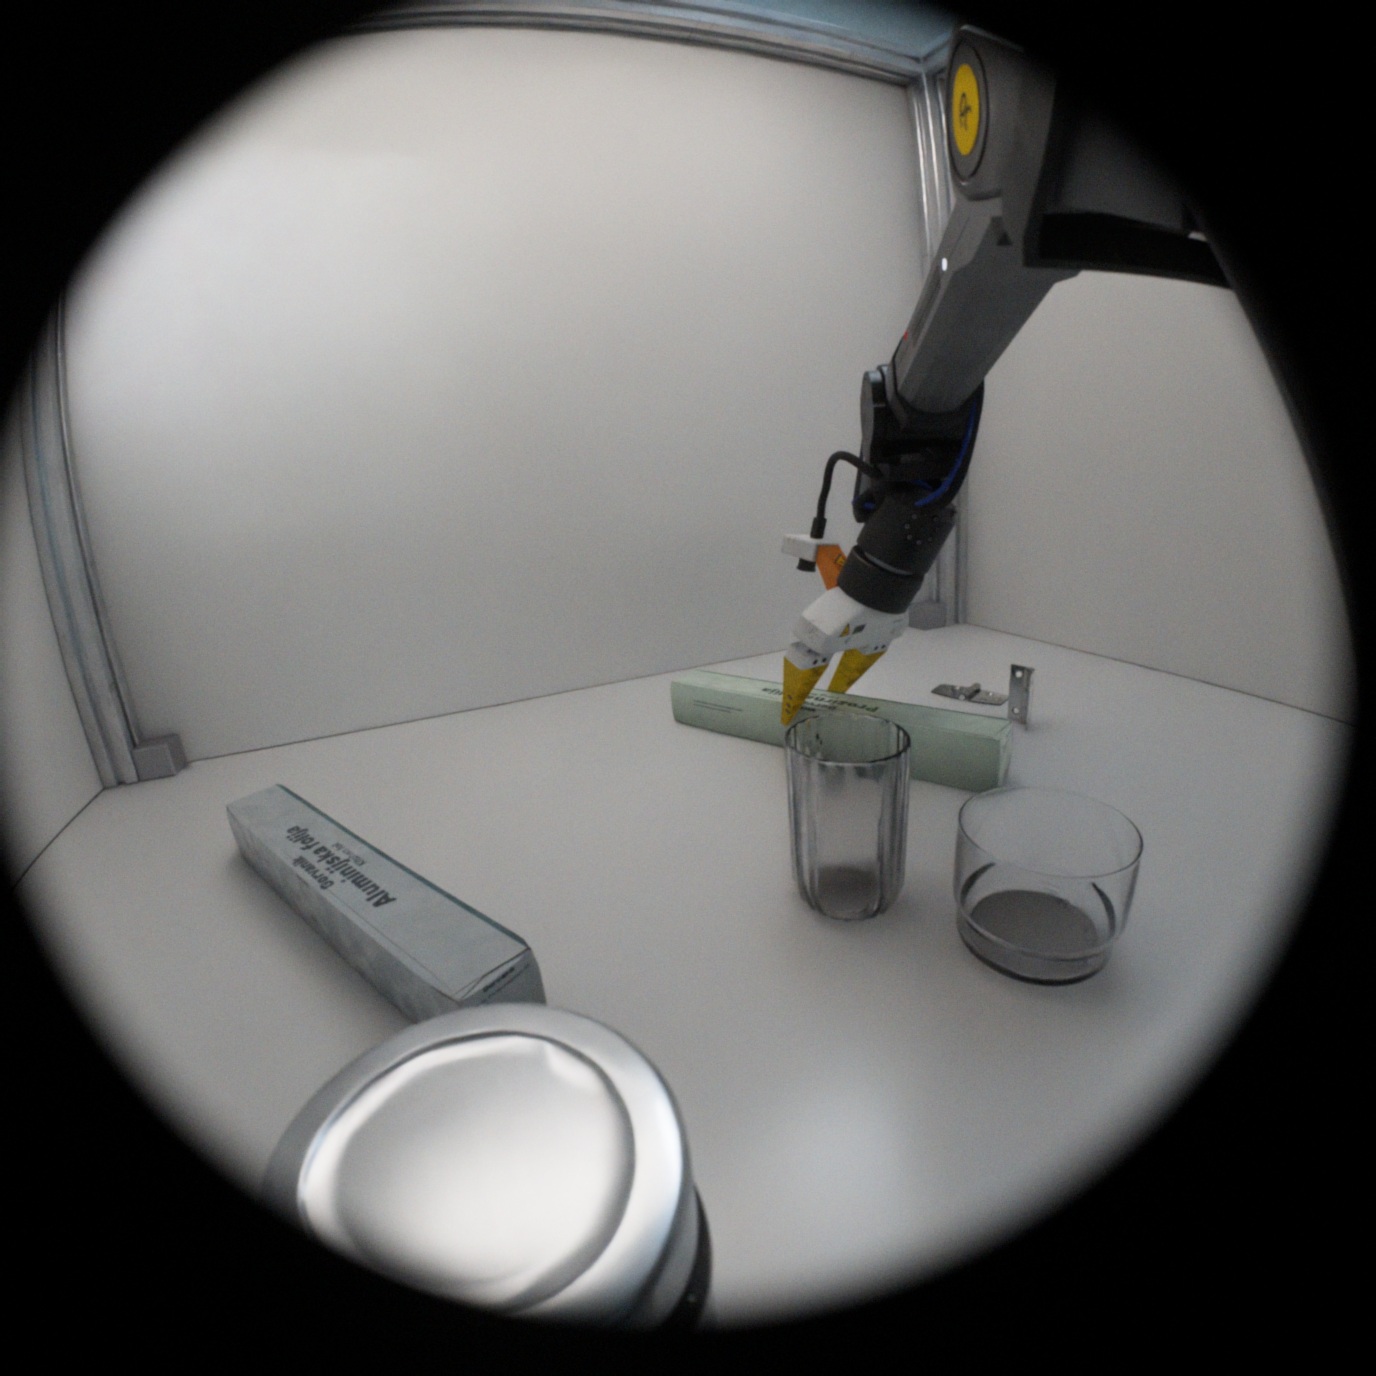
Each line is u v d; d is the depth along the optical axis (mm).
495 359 648
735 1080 237
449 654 697
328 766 588
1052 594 753
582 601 738
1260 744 441
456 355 633
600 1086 101
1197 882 307
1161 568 611
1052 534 738
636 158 647
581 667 755
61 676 519
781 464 789
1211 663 573
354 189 562
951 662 732
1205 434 539
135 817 498
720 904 348
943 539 429
